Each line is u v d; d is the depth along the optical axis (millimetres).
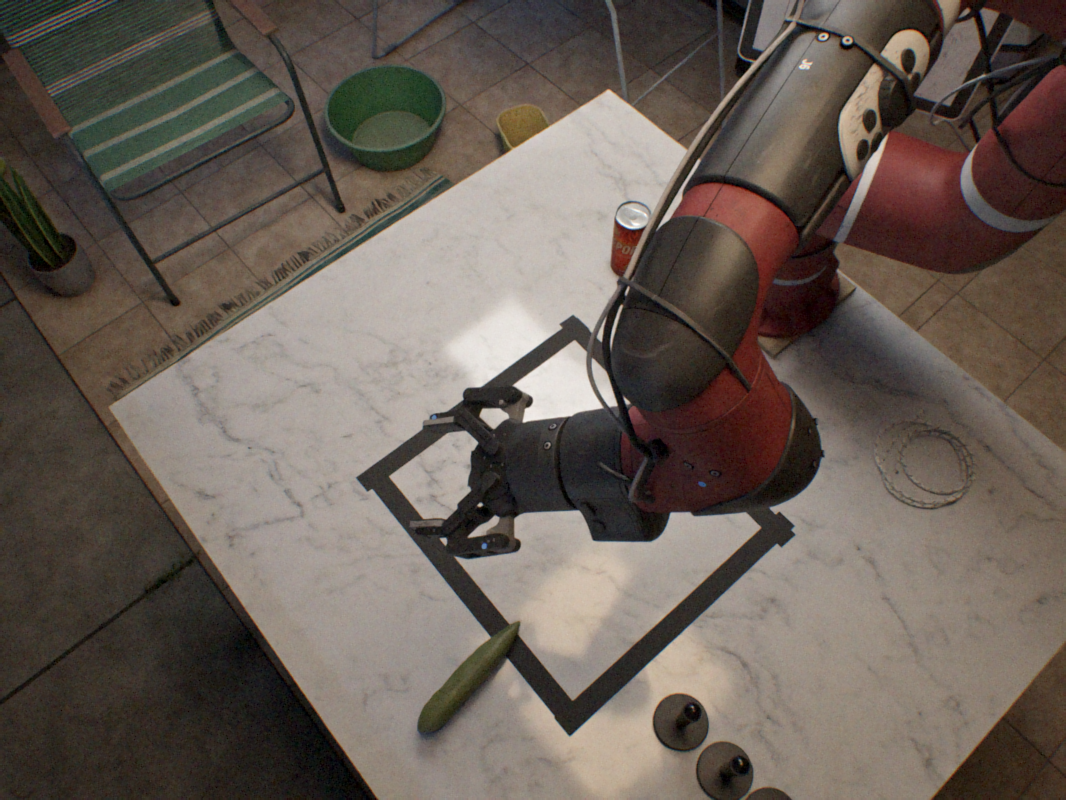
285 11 2995
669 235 488
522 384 1220
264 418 1198
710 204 482
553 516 1125
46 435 2202
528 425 661
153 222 2539
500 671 1030
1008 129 727
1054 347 2304
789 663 1031
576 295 1292
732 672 1027
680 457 540
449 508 1131
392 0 3019
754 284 466
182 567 2036
